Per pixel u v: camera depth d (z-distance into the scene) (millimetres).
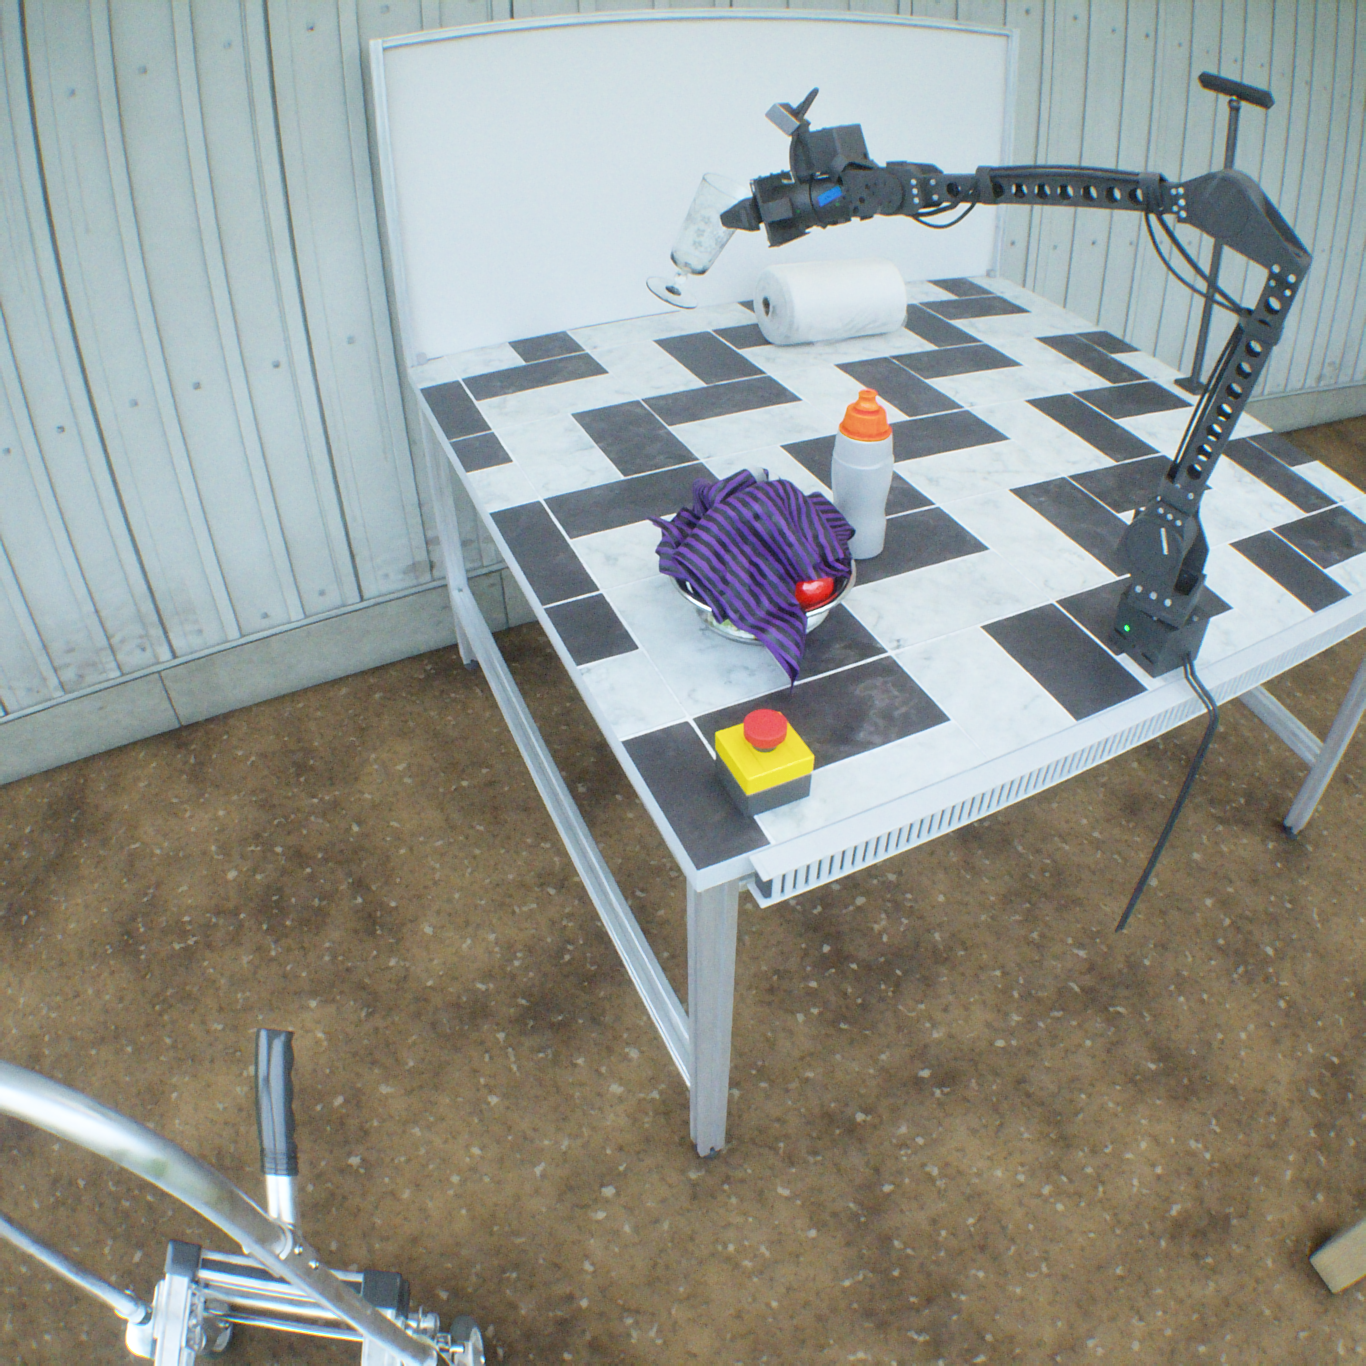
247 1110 1404
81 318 1501
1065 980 1571
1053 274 2371
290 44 1372
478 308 1791
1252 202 719
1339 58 2221
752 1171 1347
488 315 1808
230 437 1788
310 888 1765
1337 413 3356
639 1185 1334
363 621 2166
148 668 1986
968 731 1011
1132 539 1013
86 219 1394
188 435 1744
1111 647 1111
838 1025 1538
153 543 1838
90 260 1445
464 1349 983
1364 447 3209
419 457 2001
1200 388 1701
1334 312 2976
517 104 1565
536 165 1656
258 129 1443
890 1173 1330
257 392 1760
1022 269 2323
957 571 1231
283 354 1739
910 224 2039
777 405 1602
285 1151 621
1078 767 1018
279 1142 619
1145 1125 1339
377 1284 954
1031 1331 1102
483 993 1599
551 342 1847
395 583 2155
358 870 1800
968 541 1284
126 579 1853
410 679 2218
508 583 2273
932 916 1696
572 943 1678
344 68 1439
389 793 1952
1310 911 1620
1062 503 1363
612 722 1035
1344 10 2103
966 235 2110
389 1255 1231
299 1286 611
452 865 1811
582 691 1112
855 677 1080
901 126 1873
